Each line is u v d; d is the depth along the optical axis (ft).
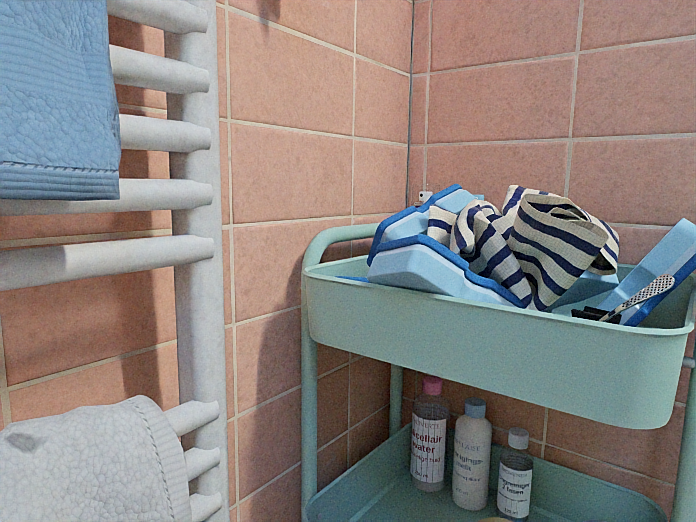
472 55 2.157
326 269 1.764
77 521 0.906
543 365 1.148
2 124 0.673
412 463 2.289
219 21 1.444
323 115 1.869
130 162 1.273
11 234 1.073
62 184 0.744
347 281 1.468
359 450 2.343
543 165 2.027
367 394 2.348
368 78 2.077
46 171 0.724
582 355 1.089
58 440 0.915
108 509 0.944
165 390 1.432
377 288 1.400
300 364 1.920
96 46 0.790
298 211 1.812
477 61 2.146
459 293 1.305
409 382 2.570
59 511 0.880
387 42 2.164
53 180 0.731
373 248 1.711
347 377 2.194
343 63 1.932
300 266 1.855
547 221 1.286
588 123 1.906
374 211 2.225
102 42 0.790
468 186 2.241
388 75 2.197
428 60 2.293
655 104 1.766
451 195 1.813
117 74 0.946
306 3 1.730
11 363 1.100
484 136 2.167
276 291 1.764
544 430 2.161
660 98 1.754
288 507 1.955
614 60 1.827
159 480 0.995
